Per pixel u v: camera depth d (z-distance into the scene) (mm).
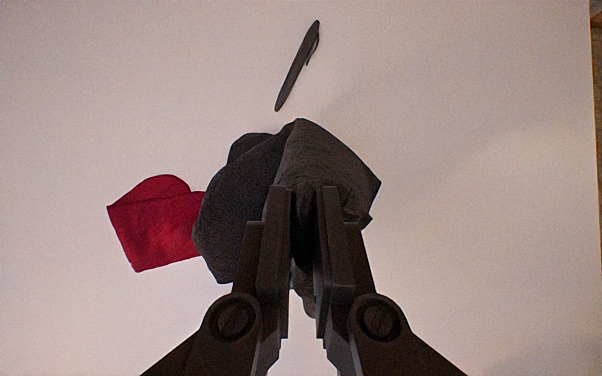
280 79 320
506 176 314
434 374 53
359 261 74
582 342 294
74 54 316
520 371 288
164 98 313
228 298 58
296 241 89
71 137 304
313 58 325
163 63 318
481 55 333
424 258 300
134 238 282
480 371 287
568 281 302
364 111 319
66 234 291
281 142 278
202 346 50
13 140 301
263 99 317
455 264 300
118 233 279
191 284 289
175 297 286
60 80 312
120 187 299
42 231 290
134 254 280
